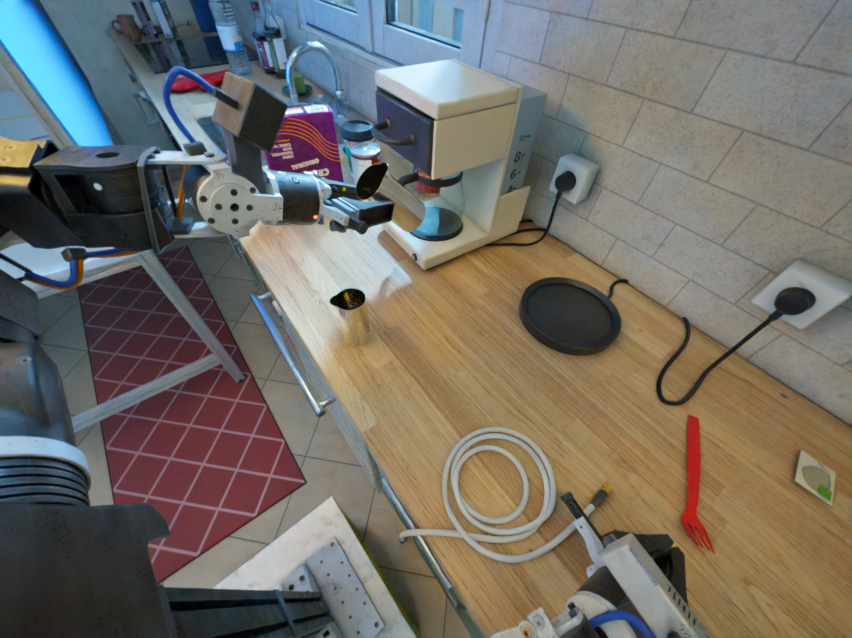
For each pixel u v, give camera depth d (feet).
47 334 5.564
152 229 1.001
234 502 4.048
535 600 1.222
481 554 1.306
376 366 1.835
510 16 2.143
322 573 2.372
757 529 1.384
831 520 1.412
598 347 1.865
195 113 4.010
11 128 4.584
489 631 1.166
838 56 1.239
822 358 1.653
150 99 4.600
